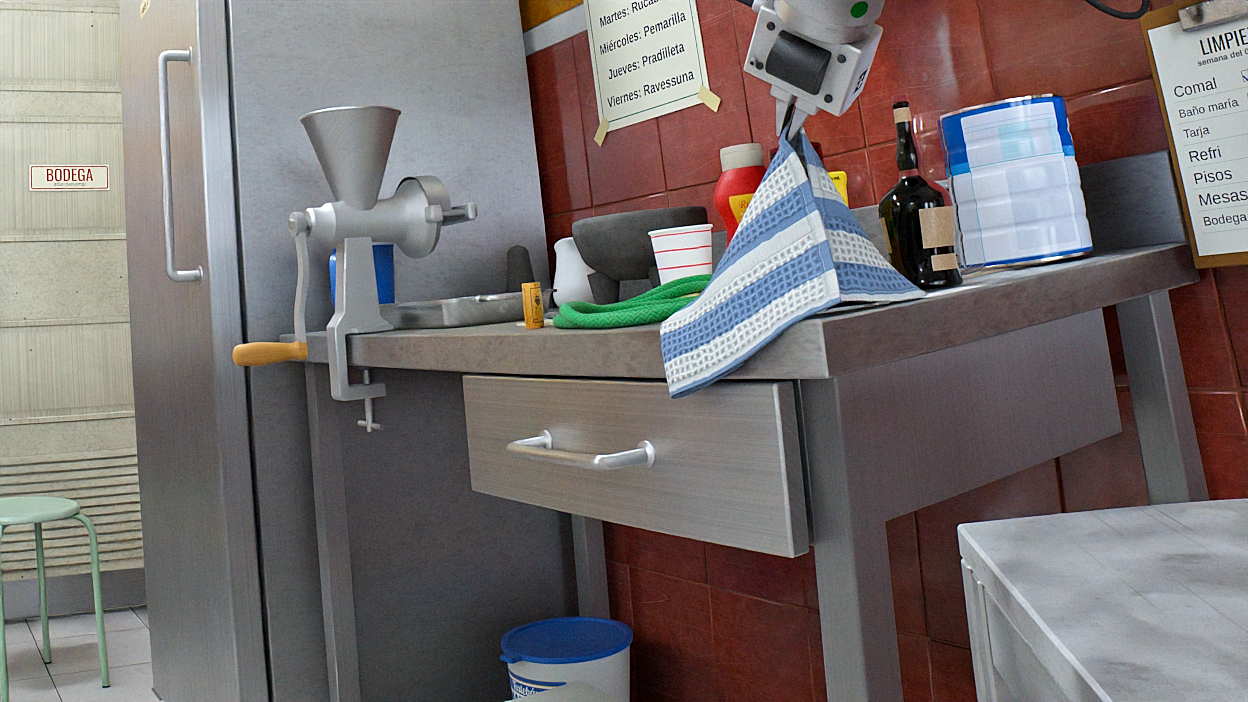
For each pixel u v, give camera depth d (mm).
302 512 1565
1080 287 779
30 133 3310
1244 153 798
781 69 702
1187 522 384
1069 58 1012
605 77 1783
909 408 738
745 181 1240
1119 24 960
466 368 1078
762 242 735
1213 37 828
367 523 1598
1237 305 834
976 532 426
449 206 1425
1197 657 269
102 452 3110
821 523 669
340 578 1470
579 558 1646
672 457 779
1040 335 823
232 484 1539
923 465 729
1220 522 378
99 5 3524
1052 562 367
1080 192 888
